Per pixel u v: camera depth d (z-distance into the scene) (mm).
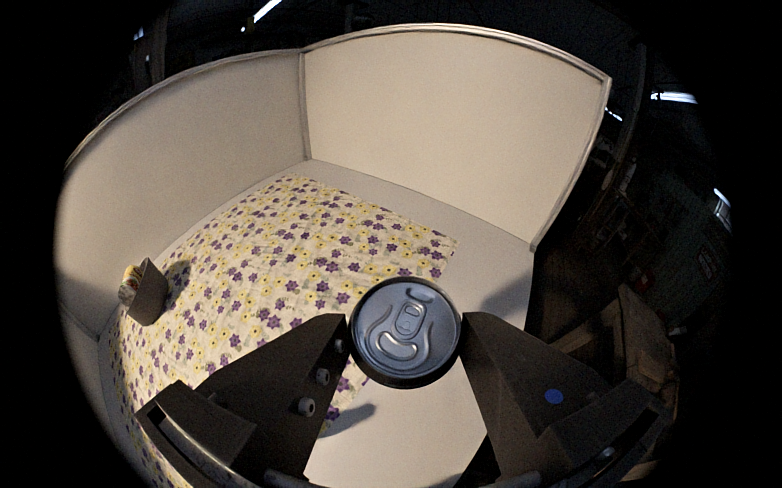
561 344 692
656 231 1135
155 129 192
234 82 347
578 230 1757
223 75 292
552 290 1314
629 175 1124
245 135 524
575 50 1134
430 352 74
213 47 1018
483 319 82
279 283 380
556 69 195
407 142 565
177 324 256
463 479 476
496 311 372
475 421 225
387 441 205
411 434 214
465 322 86
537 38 1572
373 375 75
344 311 354
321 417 51
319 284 389
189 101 250
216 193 536
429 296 89
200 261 389
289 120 650
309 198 604
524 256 492
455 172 545
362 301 87
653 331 232
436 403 251
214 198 537
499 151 429
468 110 402
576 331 624
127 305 159
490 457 532
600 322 479
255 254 427
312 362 55
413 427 223
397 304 87
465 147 477
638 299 341
